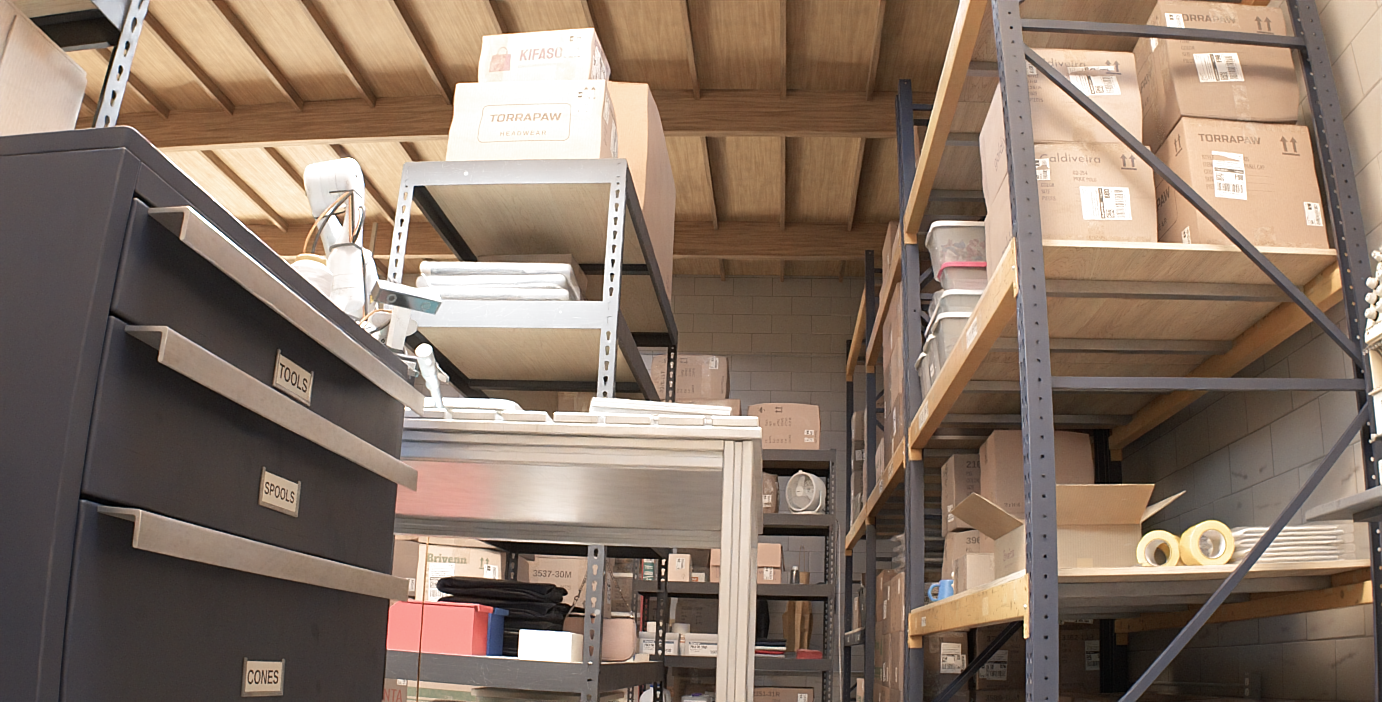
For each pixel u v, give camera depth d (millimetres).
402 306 1828
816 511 6574
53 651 560
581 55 3050
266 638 842
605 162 2789
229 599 782
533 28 6917
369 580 994
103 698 605
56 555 570
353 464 1043
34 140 649
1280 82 3027
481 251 3429
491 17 6636
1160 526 4836
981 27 3836
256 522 833
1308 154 2972
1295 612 3008
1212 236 2914
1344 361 3106
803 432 6663
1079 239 2946
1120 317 3477
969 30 3686
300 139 7794
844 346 11034
